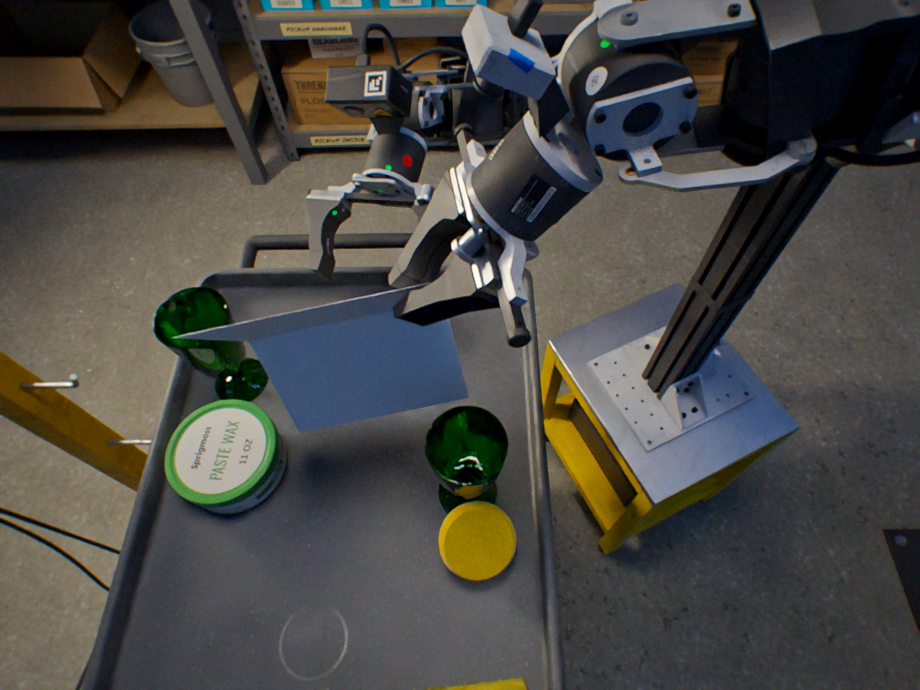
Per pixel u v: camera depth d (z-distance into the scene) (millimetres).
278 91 2288
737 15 257
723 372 1110
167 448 626
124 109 1929
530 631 578
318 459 671
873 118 281
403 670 562
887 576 1370
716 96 1945
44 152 2148
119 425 1591
